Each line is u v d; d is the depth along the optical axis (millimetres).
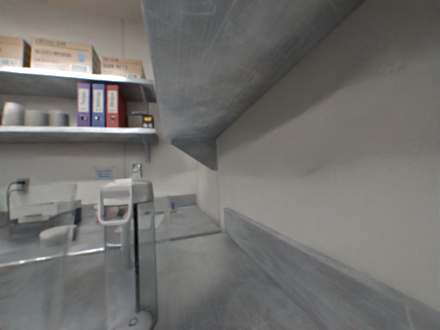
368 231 187
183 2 169
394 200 164
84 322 258
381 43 169
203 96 365
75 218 923
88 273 401
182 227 734
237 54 246
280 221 340
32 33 1172
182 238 625
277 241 314
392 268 168
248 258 422
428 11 138
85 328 247
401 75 156
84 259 479
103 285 349
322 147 239
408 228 155
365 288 171
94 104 981
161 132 1337
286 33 215
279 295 287
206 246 513
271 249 335
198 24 194
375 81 175
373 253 184
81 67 990
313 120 252
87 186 1159
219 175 757
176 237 620
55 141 1096
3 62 893
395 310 149
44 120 995
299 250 260
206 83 316
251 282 327
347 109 204
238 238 503
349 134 203
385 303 156
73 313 278
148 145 1296
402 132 157
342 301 196
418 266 150
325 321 220
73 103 1192
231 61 260
